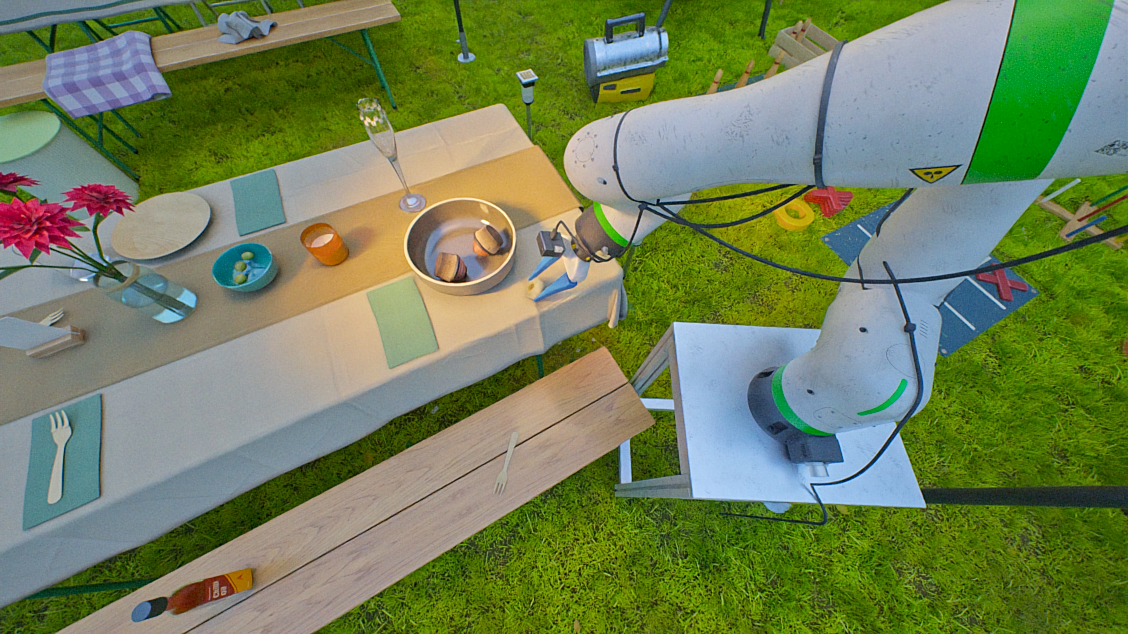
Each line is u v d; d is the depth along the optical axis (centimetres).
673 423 142.0
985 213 40.5
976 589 122.1
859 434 66.4
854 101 25.5
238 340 71.4
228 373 68.3
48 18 153.6
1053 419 148.3
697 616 115.2
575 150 44.1
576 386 101.0
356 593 78.4
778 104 29.4
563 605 115.9
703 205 196.0
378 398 73.2
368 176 92.4
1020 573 124.2
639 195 42.6
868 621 116.9
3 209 47.2
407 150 97.2
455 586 116.3
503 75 241.9
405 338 72.4
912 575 120.9
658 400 132.9
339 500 86.2
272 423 64.6
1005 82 20.7
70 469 59.7
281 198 88.0
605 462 135.6
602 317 93.8
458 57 248.8
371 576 79.8
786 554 124.6
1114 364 160.5
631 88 222.7
